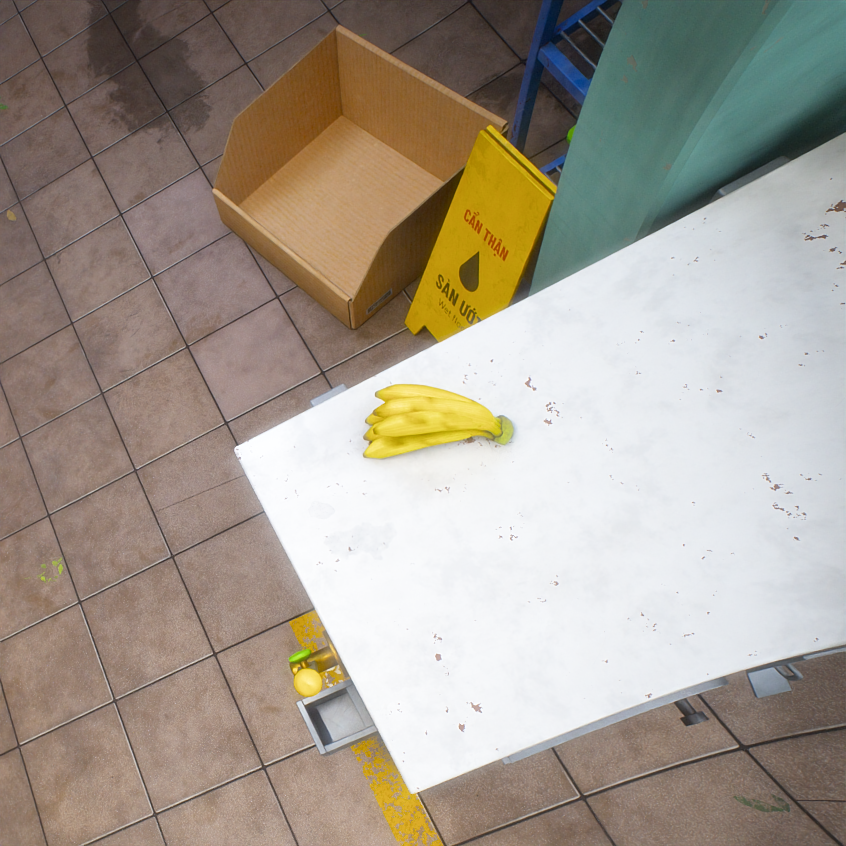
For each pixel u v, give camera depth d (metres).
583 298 1.092
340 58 2.167
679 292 1.053
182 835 1.850
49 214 2.647
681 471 0.981
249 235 2.261
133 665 2.025
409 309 2.089
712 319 1.029
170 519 2.125
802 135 1.108
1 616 2.206
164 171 2.536
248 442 1.192
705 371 1.011
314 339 2.156
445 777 0.959
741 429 0.977
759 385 0.988
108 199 2.579
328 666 1.244
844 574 0.904
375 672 1.023
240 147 2.209
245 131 2.176
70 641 2.108
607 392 1.040
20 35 2.997
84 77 2.805
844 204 1.033
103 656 2.062
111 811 1.924
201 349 2.269
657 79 1.030
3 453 2.390
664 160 1.067
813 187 1.049
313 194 2.304
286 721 1.852
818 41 0.963
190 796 1.871
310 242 2.254
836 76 1.031
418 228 1.930
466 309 1.791
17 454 2.371
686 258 1.065
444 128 2.006
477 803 1.670
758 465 0.959
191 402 2.223
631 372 1.039
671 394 1.014
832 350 0.980
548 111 2.141
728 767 1.560
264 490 1.157
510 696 0.963
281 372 2.157
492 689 0.972
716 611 0.923
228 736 1.886
